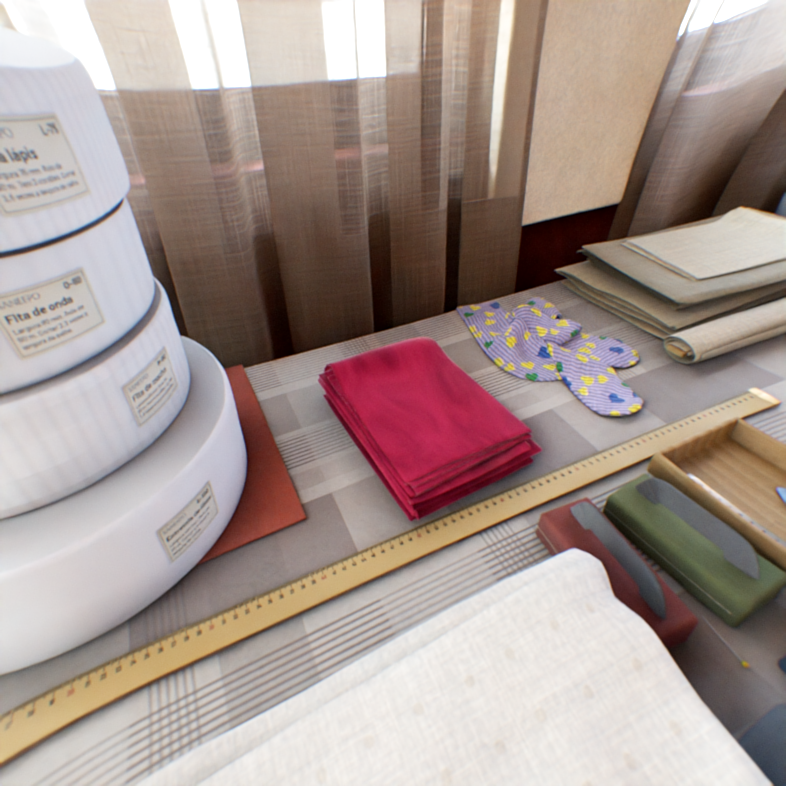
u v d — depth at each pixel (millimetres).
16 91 295
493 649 311
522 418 604
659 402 620
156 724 357
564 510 454
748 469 522
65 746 353
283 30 552
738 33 836
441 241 780
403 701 294
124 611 402
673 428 574
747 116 1001
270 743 287
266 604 415
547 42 736
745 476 514
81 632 388
